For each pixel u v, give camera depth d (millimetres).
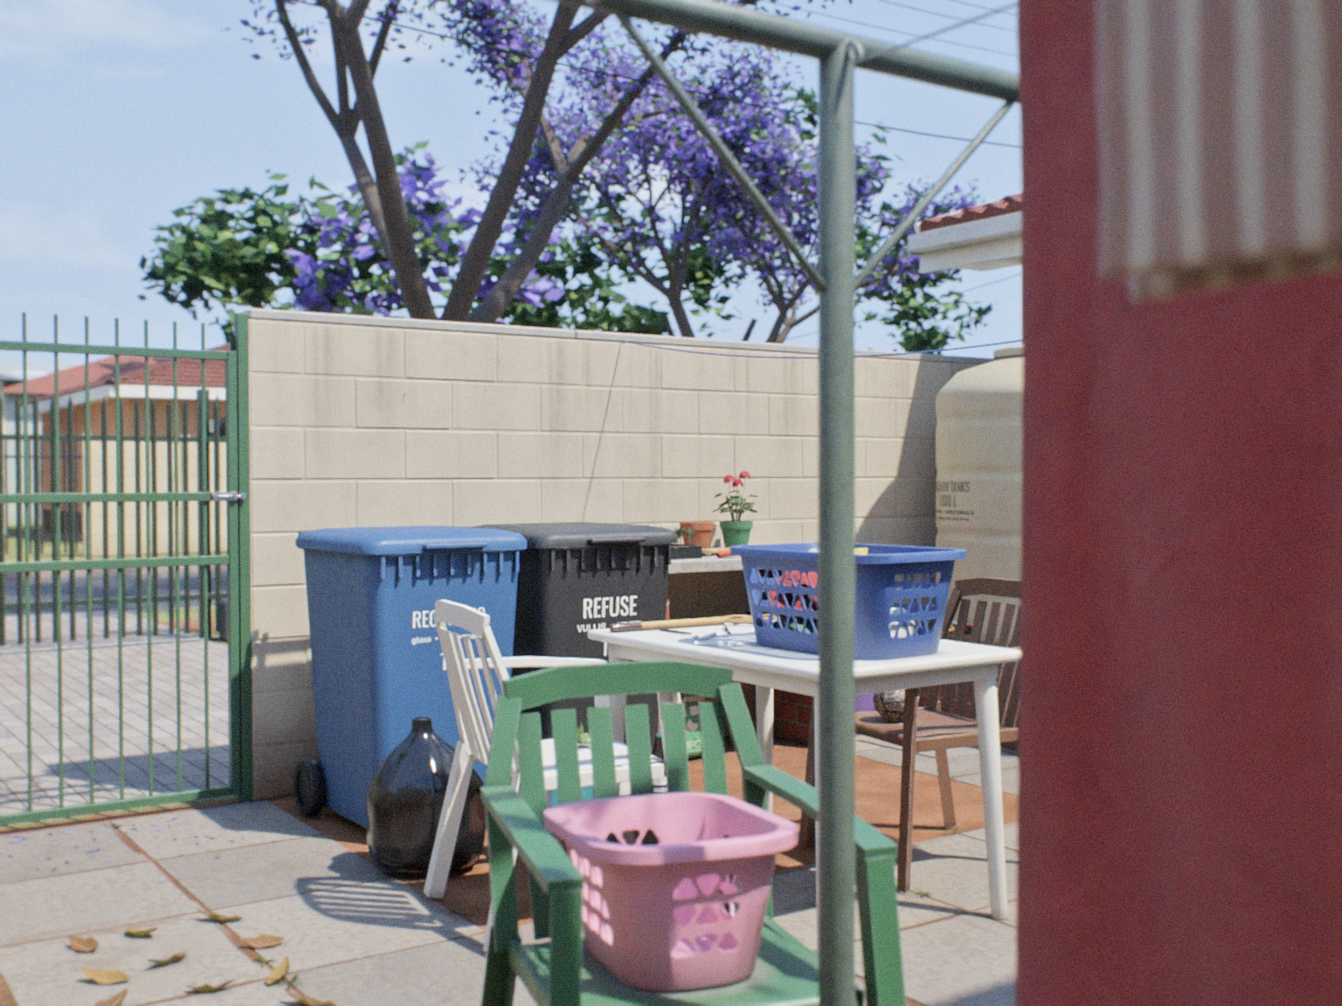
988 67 1957
